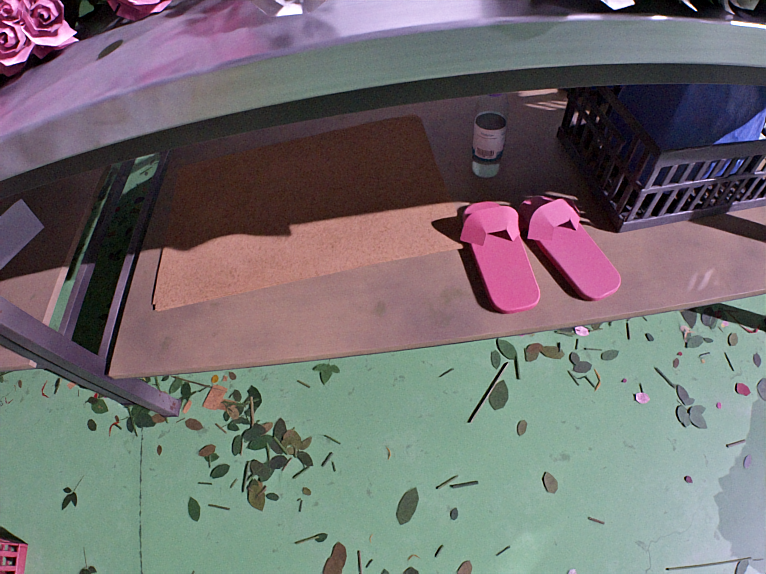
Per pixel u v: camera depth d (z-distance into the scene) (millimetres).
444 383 903
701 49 206
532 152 836
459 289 684
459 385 896
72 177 1053
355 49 210
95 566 762
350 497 800
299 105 278
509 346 924
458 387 894
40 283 842
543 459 785
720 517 650
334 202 822
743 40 195
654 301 619
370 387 922
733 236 658
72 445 931
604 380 850
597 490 734
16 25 238
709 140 584
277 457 860
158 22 275
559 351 898
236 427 908
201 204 878
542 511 732
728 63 212
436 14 208
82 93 228
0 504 855
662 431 769
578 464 768
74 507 842
